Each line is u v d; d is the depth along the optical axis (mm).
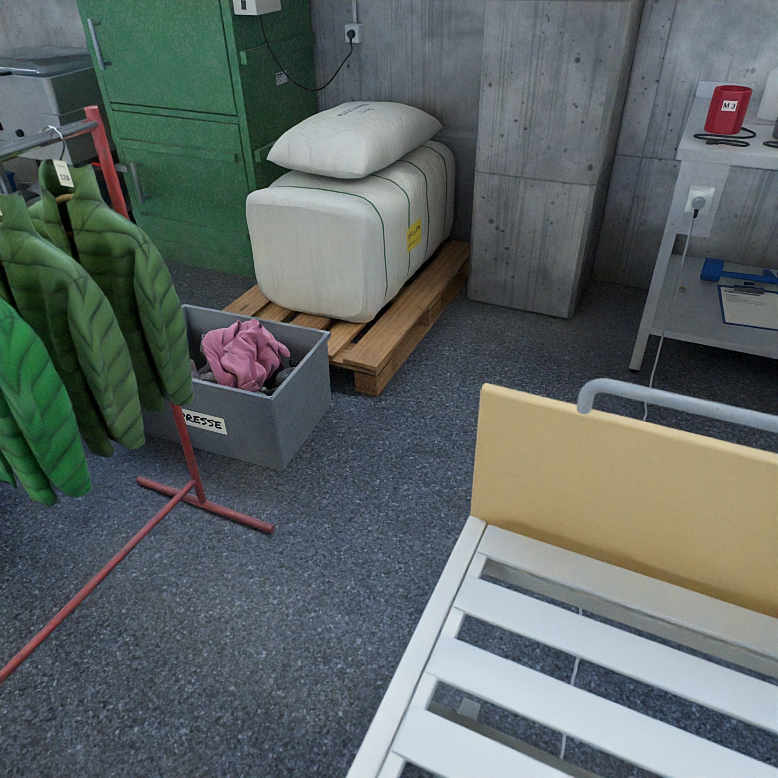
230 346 2059
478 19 2735
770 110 2179
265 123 2879
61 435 1196
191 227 3203
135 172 3119
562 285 2762
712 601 1112
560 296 2794
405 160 2685
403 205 2494
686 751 915
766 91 2172
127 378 1308
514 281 2849
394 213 2434
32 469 1233
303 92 3092
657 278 2269
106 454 1400
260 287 2661
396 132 2478
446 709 1053
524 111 2434
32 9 3710
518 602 1117
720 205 2734
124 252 1284
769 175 2597
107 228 1270
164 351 1402
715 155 1964
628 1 2121
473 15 2735
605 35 2186
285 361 2352
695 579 1158
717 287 2620
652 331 2387
